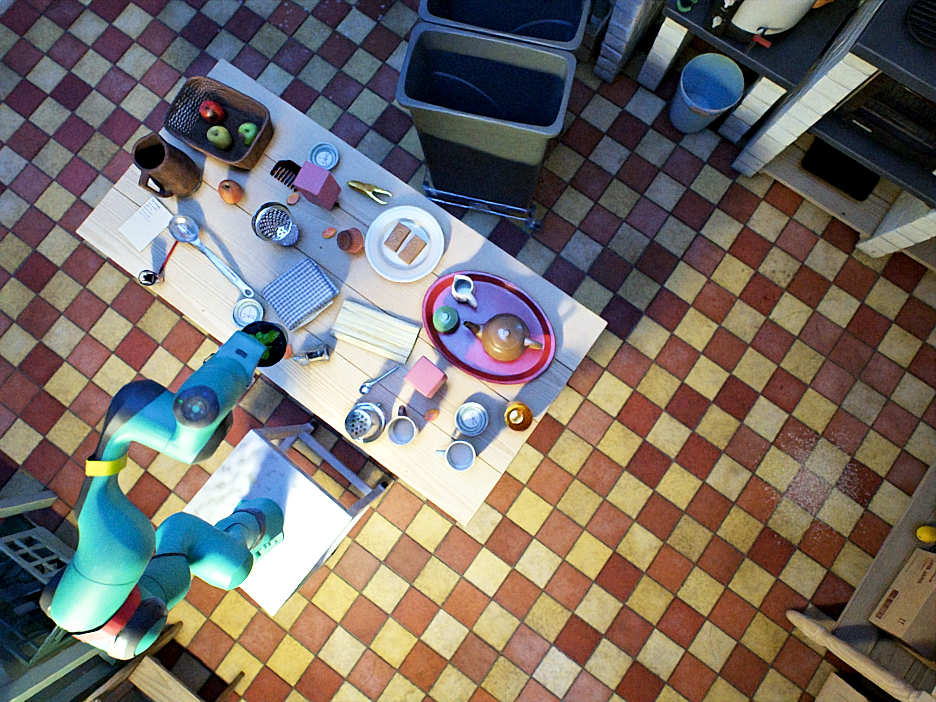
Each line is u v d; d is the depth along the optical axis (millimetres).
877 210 2253
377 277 1547
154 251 1567
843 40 1835
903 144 1854
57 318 2348
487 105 1862
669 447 2234
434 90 1825
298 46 2505
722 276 2327
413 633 2154
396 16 2518
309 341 1525
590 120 2433
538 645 2138
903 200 2207
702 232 2355
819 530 2181
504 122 1504
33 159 2447
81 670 2012
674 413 2252
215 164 1601
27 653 1939
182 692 1932
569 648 2135
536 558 2183
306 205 1579
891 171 1911
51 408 2293
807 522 2186
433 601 2169
